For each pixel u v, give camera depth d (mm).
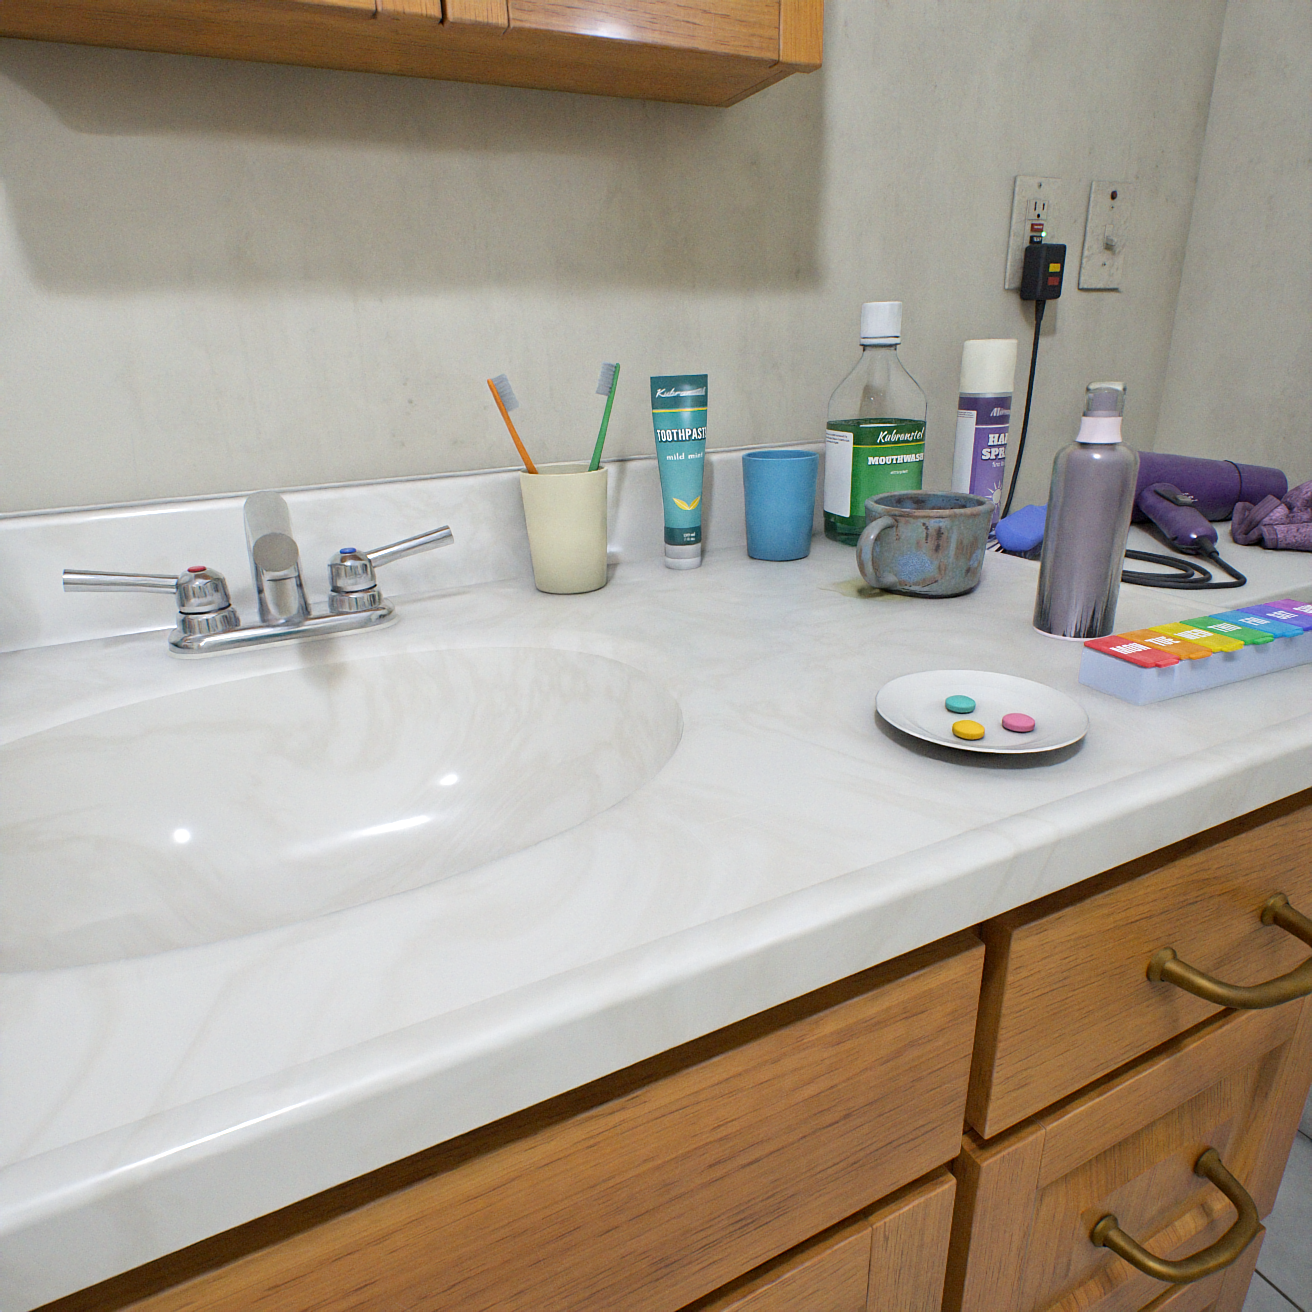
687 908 306
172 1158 216
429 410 720
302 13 517
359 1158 240
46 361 597
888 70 812
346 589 625
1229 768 391
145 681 545
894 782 388
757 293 821
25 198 567
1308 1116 1105
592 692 588
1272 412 1004
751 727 449
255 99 605
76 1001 271
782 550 785
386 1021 258
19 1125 227
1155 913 416
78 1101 234
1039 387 1019
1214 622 507
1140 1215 520
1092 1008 416
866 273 867
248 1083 237
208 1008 266
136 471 640
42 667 576
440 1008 263
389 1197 261
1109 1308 540
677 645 577
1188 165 1019
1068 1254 493
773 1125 333
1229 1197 516
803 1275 374
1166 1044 482
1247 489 951
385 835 594
